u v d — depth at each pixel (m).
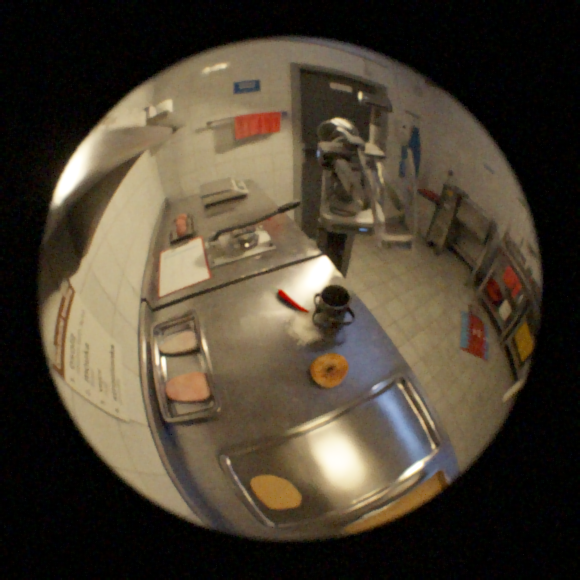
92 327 0.264
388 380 0.448
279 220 0.989
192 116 0.900
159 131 0.163
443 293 1.771
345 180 0.296
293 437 0.380
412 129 1.505
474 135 0.781
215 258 0.790
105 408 0.188
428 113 1.259
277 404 0.445
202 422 0.400
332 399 0.448
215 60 0.454
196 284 0.715
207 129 1.048
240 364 0.517
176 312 0.630
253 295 0.675
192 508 0.153
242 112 1.045
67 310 0.171
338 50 0.508
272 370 0.506
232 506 0.219
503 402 0.641
